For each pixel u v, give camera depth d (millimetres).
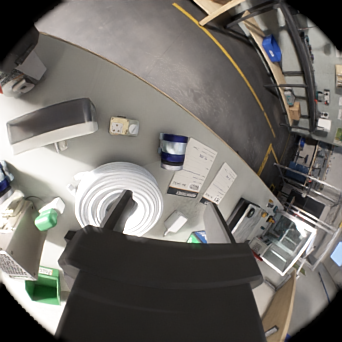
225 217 518
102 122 196
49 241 202
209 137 319
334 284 718
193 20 805
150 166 271
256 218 591
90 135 194
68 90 147
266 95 1760
